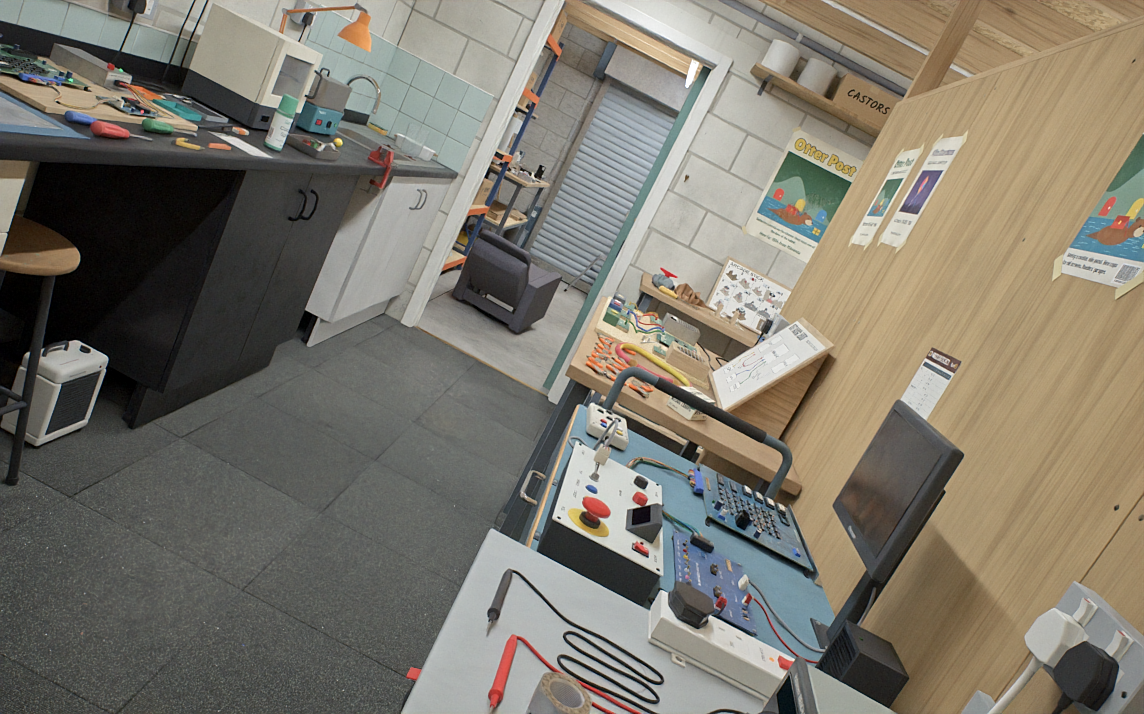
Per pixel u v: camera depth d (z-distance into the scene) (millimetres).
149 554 1976
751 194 4367
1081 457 974
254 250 2520
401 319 4708
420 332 4705
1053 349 1142
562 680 680
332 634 2033
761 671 871
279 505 2436
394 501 2790
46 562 1794
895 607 1214
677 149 4347
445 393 3989
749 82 4258
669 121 8414
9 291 2372
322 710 1792
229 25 2500
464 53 4378
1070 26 2952
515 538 1781
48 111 1620
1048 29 2961
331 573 2257
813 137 4275
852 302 2157
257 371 3201
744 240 4418
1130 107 1257
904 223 2052
